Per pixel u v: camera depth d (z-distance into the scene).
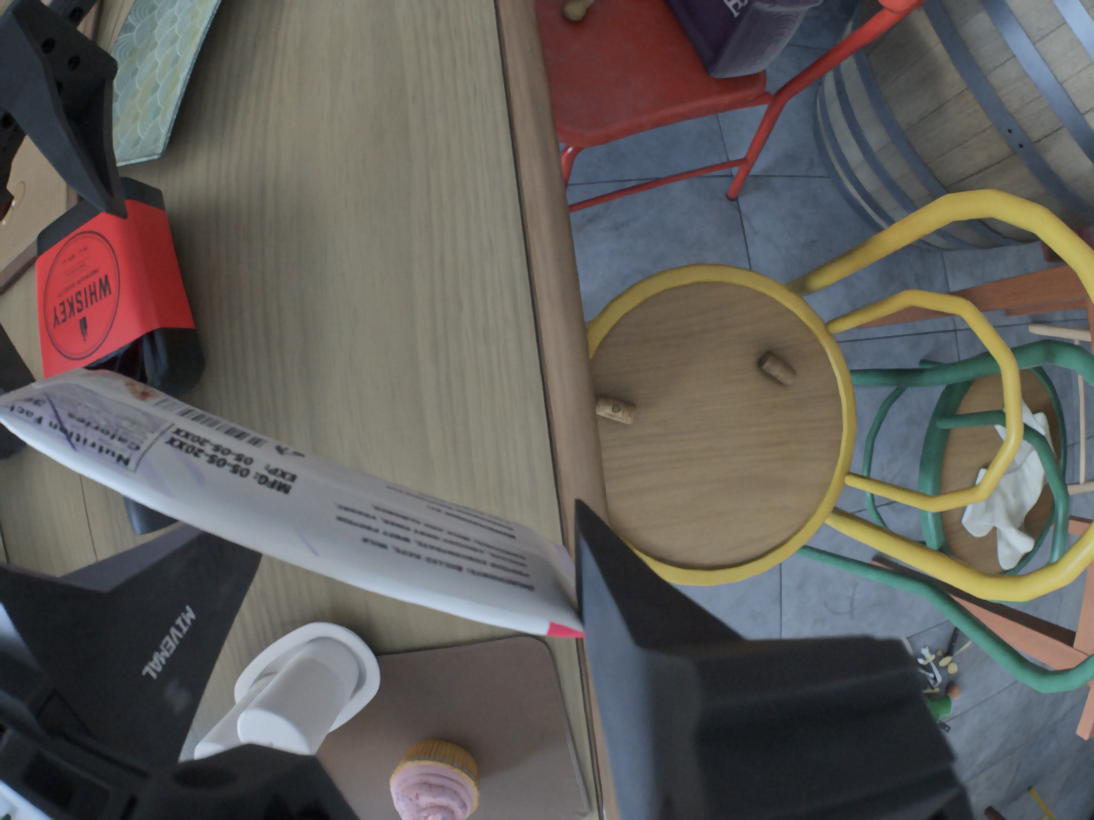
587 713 0.328
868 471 0.818
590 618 0.099
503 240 0.318
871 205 0.988
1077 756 1.174
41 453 0.311
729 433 0.623
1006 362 0.358
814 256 1.089
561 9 0.603
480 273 0.318
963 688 1.129
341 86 0.313
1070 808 1.192
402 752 0.320
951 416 0.595
